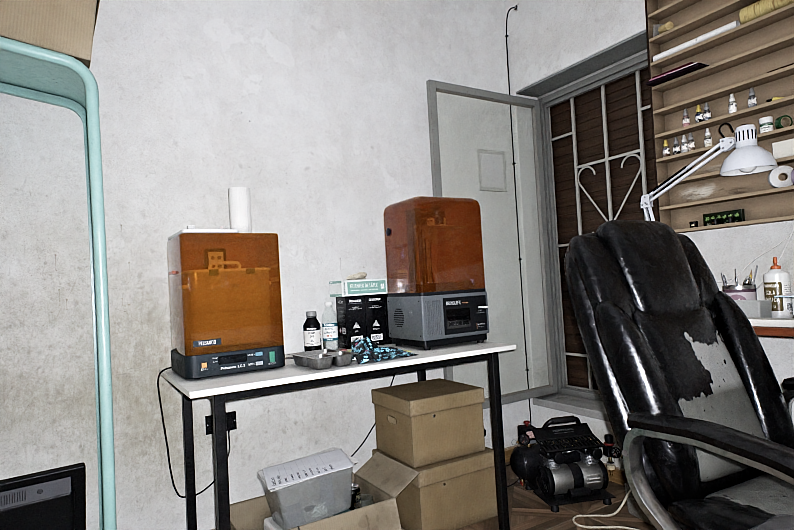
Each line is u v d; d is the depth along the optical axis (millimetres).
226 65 2262
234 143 2261
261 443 2256
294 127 2401
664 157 2219
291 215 2373
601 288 1398
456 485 2169
